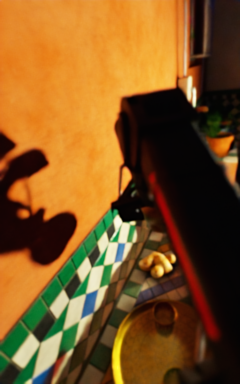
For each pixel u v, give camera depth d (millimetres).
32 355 381
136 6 590
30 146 327
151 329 517
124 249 729
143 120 170
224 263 109
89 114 456
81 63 409
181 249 137
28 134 320
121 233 687
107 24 471
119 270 713
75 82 401
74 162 431
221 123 1922
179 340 485
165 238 788
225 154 1586
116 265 684
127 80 599
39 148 344
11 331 331
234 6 1827
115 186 616
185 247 126
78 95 414
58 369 459
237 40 1959
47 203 377
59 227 415
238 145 2467
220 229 120
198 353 196
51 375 439
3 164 289
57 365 454
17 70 289
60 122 379
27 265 352
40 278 383
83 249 492
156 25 753
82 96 426
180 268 145
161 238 793
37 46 312
